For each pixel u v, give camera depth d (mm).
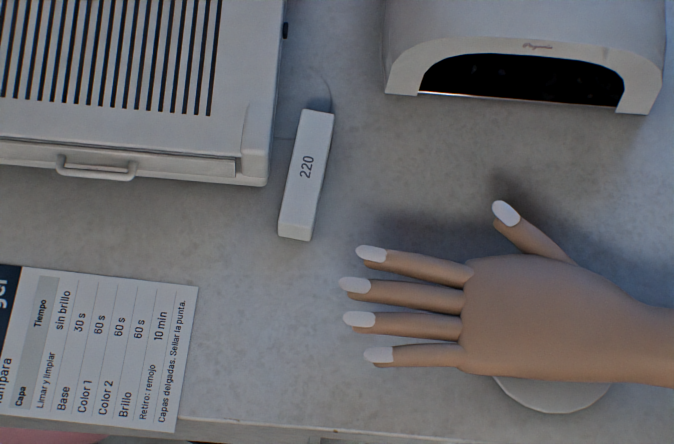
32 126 813
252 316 821
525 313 765
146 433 876
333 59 911
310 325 820
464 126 892
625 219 866
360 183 868
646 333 761
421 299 770
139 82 823
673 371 755
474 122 894
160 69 826
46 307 816
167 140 814
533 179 876
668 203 873
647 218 867
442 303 770
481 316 764
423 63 856
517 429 797
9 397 788
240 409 793
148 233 843
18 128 812
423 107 897
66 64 825
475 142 887
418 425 795
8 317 811
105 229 843
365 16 929
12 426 882
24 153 826
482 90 899
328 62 910
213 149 813
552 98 899
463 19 825
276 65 831
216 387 799
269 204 857
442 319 765
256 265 837
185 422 796
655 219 867
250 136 811
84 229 842
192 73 827
